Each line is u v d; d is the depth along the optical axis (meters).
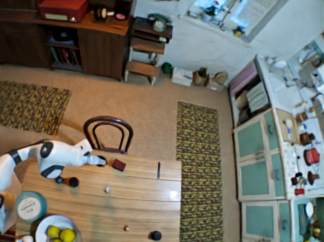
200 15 1.665
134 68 1.852
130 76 2.087
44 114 1.502
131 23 1.510
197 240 1.621
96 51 1.470
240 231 1.840
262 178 1.618
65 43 1.389
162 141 1.922
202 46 1.958
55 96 1.616
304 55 1.695
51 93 1.607
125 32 1.322
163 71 2.260
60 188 0.773
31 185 0.708
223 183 2.008
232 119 2.446
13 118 1.337
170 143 1.949
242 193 1.870
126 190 0.913
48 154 0.464
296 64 1.827
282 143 1.431
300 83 1.765
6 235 0.945
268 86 1.723
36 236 0.575
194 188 1.844
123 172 0.945
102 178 0.887
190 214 1.712
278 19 1.426
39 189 0.720
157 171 1.024
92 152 0.917
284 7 1.273
